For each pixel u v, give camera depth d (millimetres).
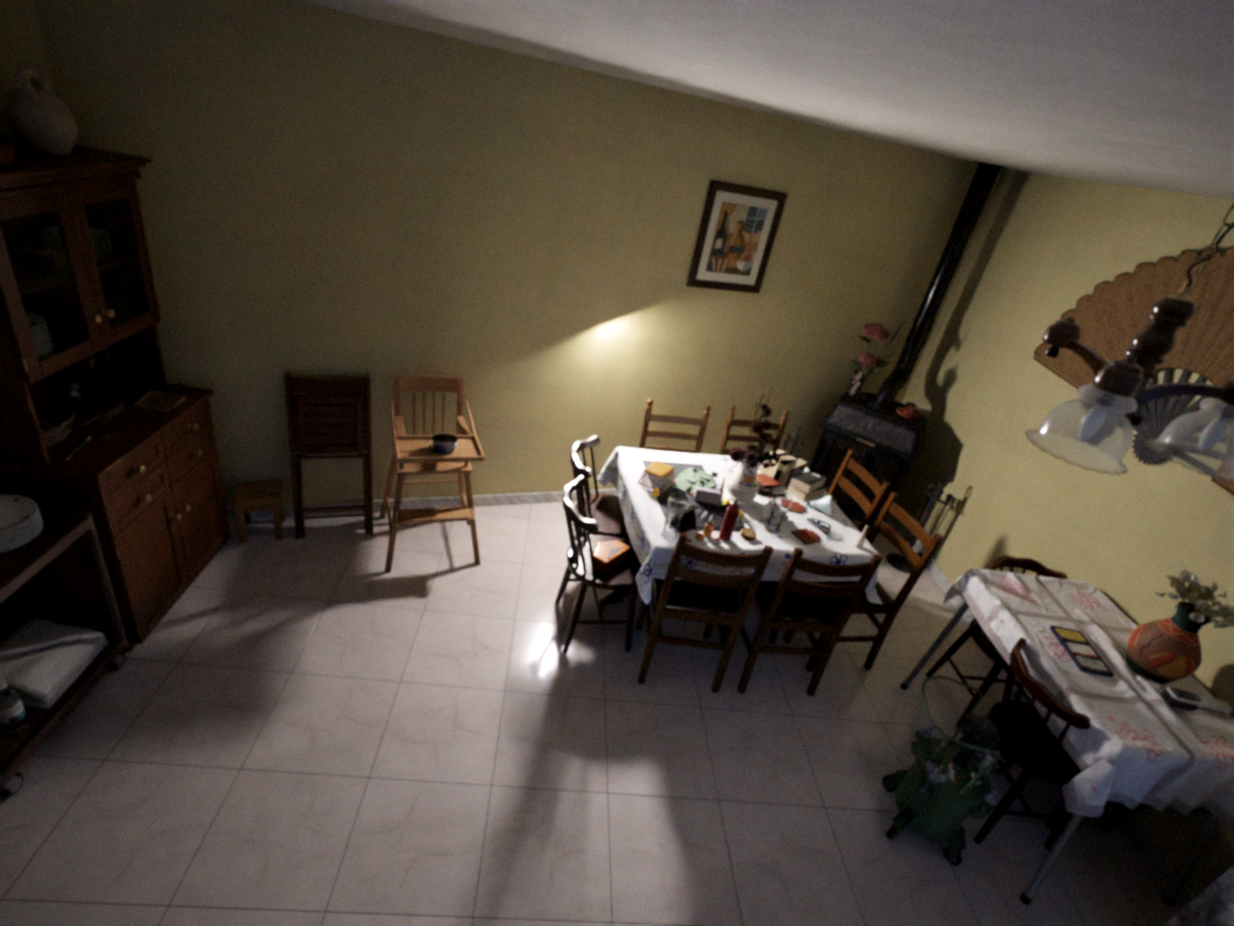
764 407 2953
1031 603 2749
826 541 2911
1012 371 3753
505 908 2026
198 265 2774
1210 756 2125
